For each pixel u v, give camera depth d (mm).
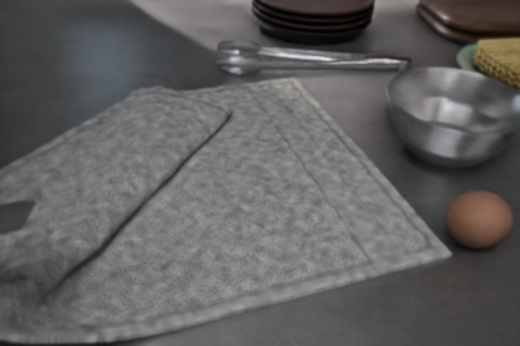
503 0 803
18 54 616
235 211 390
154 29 704
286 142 479
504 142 421
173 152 424
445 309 332
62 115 506
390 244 373
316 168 447
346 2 728
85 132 476
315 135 492
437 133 416
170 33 695
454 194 433
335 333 313
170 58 629
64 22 709
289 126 503
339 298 335
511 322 326
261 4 691
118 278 334
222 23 736
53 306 308
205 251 358
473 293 344
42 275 303
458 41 714
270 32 699
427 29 759
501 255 376
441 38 731
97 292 324
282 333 311
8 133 475
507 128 469
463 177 454
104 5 773
